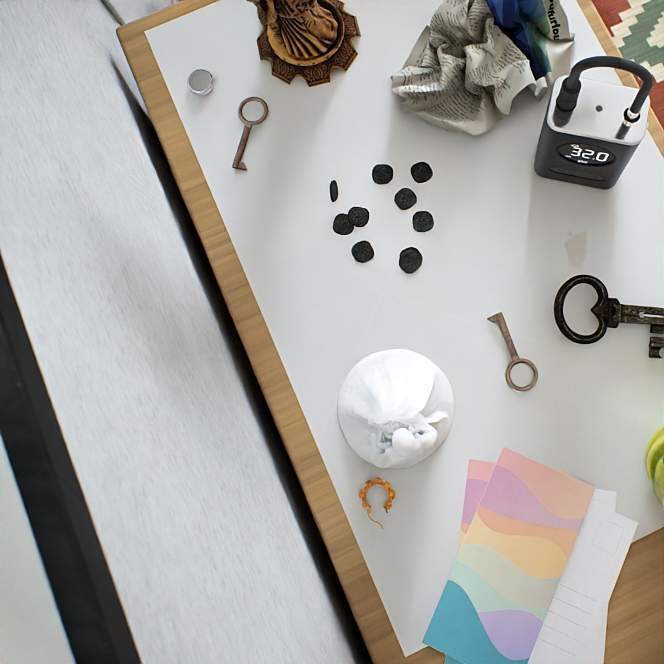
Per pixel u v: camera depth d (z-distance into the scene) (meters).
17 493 0.249
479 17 0.698
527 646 0.613
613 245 0.687
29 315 0.340
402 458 0.522
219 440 0.535
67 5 0.665
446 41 0.702
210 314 0.675
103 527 0.320
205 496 0.457
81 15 0.701
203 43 0.729
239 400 0.640
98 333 0.408
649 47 1.595
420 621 0.621
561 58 0.705
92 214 0.484
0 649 0.209
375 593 0.626
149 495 0.380
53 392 0.330
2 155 0.389
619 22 1.607
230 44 0.729
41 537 0.247
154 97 0.718
